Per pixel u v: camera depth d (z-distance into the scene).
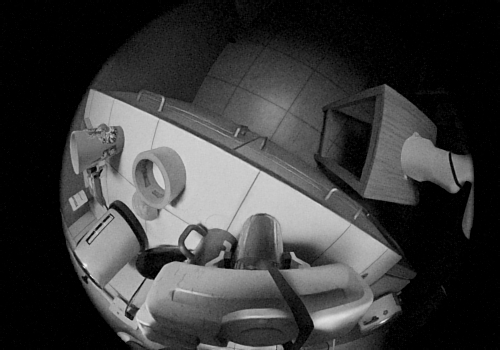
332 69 0.699
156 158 0.154
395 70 0.569
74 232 0.165
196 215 0.246
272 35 0.602
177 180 0.188
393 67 0.560
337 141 0.930
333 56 0.645
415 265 1.001
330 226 0.243
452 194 0.839
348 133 0.896
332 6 0.349
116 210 0.227
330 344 0.395
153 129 0.180
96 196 0.223
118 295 0.198
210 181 0.217
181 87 0.618
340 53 0.621
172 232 0.272
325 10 0.399
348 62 0.648
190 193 0.227
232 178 0.213
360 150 0.939
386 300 0.365
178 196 0.231
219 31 0.459
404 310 0.765
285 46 0.646
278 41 0.627
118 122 0.166
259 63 0.720
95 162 0.123
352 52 0.595
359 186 0.423
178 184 0.193
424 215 1.154
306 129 0.913
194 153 0.198
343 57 0.635
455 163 0.116
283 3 0.405
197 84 0.742
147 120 0.172
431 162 0.205
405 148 0.304
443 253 0.708
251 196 0.224
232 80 0.779
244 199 0.227
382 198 0.397
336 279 0.107
